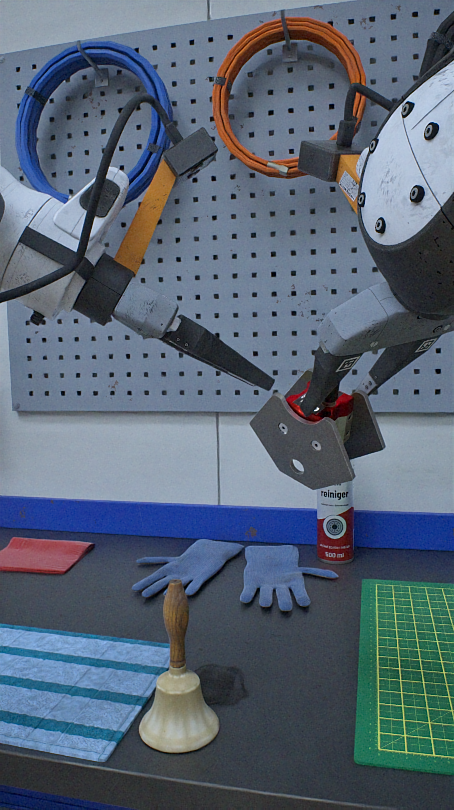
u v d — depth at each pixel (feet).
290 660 2.377
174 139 1.581
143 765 1.774
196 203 3.779
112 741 1.870
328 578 3.222
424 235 0.684
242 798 1.669
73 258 1.432
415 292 0.762
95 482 4.196
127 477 4.137
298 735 1.903
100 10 3.840
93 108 3.866
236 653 2.444
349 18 3.456
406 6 3.378
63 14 3.899
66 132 3.925
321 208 3.610
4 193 1.434
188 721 1.871
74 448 4.206
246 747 1.850
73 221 1.469
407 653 2.385
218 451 3.994
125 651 2.450
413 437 3.678
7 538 4.022
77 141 3.914
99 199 1.350
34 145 3.838
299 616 2.772
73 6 3.878
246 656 2.418
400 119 0.726
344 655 2.404
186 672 1.935
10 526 4.255
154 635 2.614
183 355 3.901
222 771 1.742
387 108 1.415
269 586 3.062
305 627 2.660
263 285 3.738
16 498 4.221
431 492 3.688
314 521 3.753
